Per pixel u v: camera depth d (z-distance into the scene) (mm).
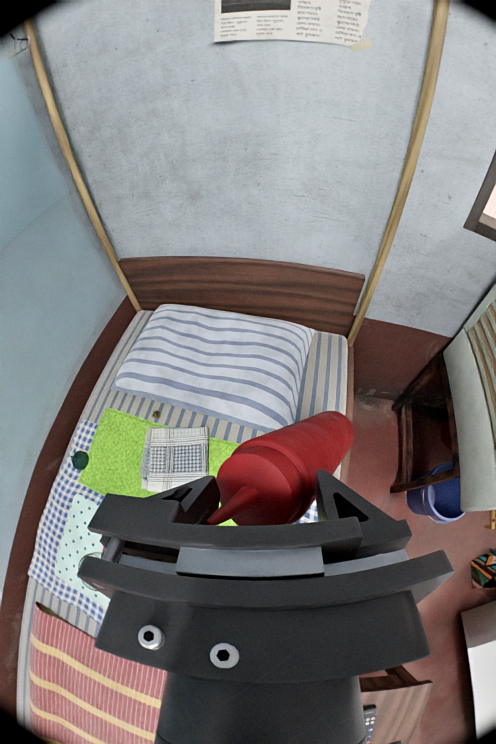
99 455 594
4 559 357
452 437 626
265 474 112
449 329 714
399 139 315
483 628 400
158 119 353
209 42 198
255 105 321
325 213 522
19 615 328
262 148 408
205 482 107
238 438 626
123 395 699
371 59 189
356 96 265
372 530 76
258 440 131
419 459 1038
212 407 594
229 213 573
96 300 736
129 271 752
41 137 298
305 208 523
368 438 1117
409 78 197
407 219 467
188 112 341
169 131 382
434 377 962
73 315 646
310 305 746
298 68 239
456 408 635
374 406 1203
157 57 218
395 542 71
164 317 724
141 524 63
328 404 667
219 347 668
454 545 788
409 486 817
